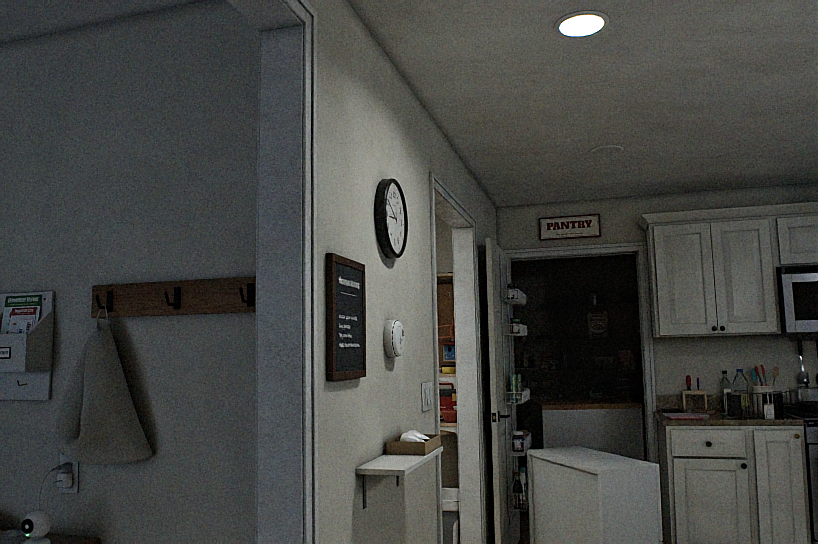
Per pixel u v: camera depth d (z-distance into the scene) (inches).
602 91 109.18
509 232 194.27
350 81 79.41
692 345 176.80
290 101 65.76
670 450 152.48
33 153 83.78
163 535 72.41
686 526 149.00
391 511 86.13
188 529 71.62
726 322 163.20
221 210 74.81
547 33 88.76
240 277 72.35
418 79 103.31
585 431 196.20
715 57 96.48
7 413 80.42
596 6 81.76
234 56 76.64
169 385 74.24
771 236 163.10
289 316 63.19
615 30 88.06
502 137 132.21
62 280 80.17
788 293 157.16
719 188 177.16
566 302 276.52
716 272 165.13
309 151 65.76
